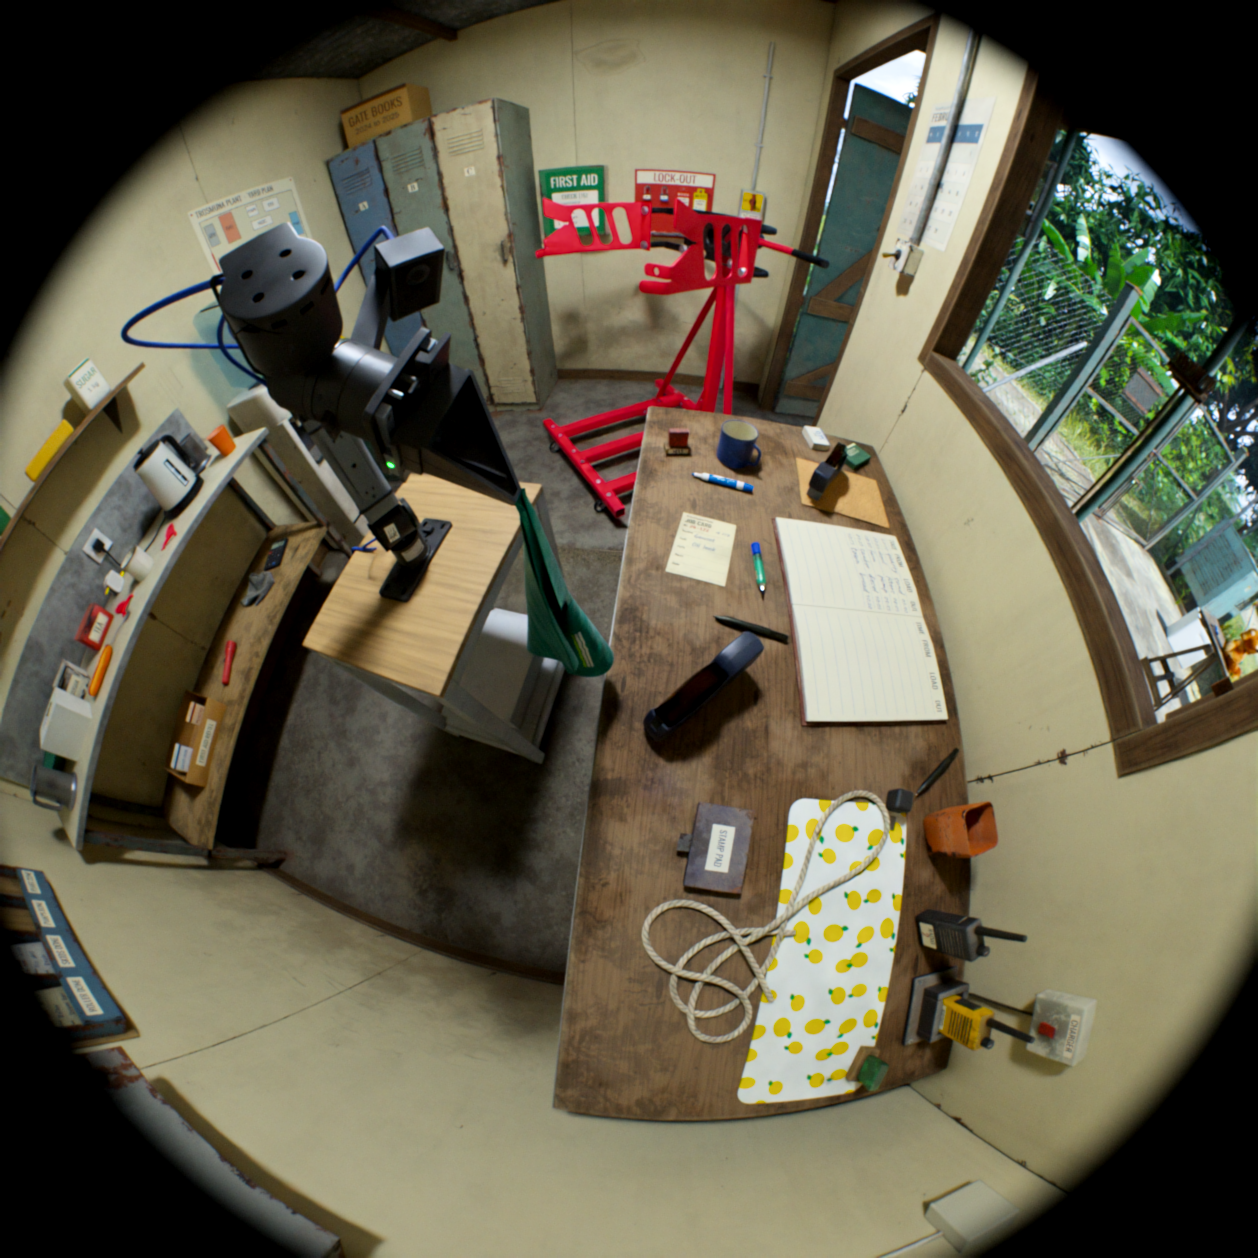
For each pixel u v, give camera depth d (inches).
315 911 31.59
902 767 19.59
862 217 37.67
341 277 6.32
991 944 12.83
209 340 23.59
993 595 18.97
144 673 25.84
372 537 26.65
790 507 28.44
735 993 14.03
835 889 16.69
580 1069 12.37
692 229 24.98
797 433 33.43
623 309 71.83
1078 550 11.83
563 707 51.53
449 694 22.30
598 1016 13.91
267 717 48.44
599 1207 5.90
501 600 58.79
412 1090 11.57
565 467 72.84
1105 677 10.05
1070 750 11.76
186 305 16.83
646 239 44.10
